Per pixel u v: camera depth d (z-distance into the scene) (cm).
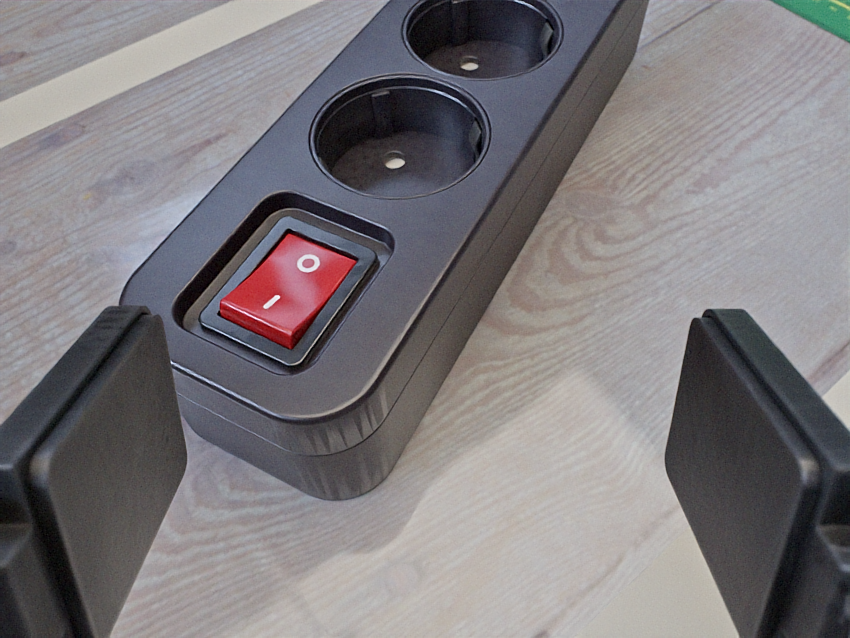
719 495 9.8
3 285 27.5
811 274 26.9
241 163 22.6
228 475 23.1
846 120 31.5
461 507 22.3
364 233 21.7
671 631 20.2
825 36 34.8
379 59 25.3
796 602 8.1
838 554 7.4
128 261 28.0
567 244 28.0
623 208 29.0
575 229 28.4
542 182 26.4
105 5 37.6
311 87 24.5
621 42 29.6
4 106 33.3
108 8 37.5
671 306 26.3
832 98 32.3
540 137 23.4
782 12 35.9
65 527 8.0
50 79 34.3
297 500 22.6
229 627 20.5
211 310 20.1
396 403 20.3
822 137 31.0
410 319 19.2
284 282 20.6
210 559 21.6
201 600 21.0
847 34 34.4
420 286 19.8
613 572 21.1
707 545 10.2
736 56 34.1
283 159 22.6
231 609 20.8
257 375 18.3
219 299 20.3
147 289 19.9
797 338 25.4
